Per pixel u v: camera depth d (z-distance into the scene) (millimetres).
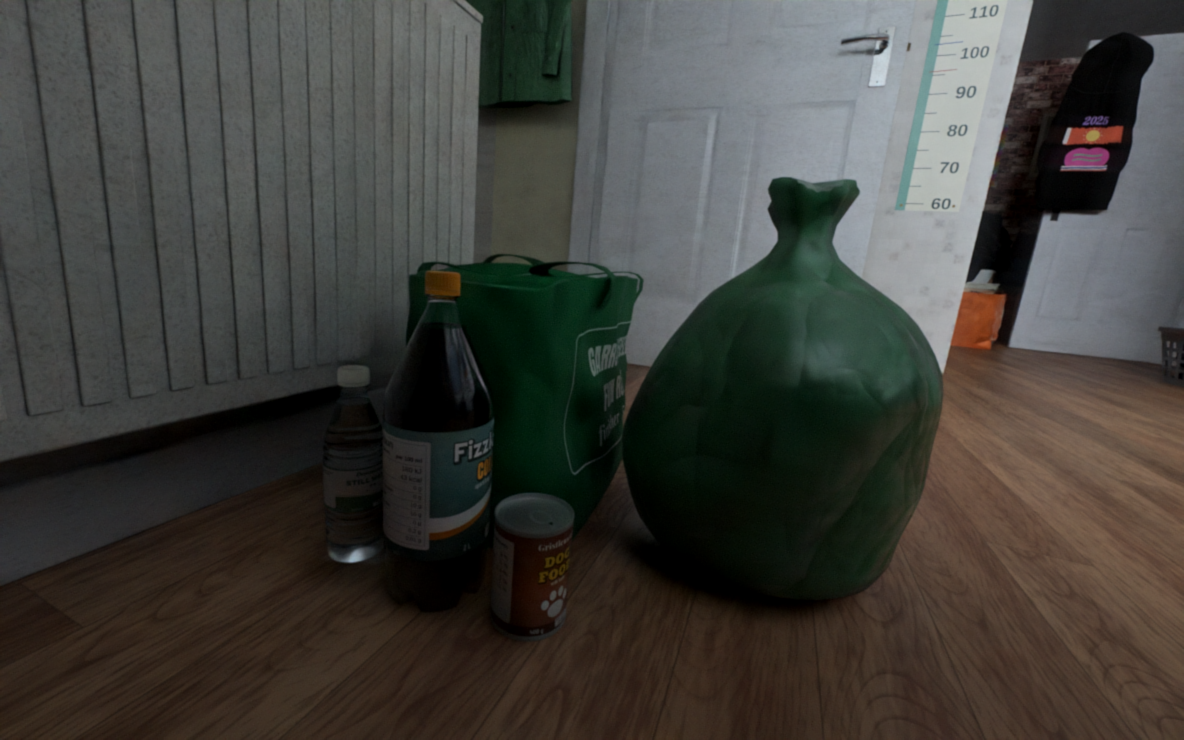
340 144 609
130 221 429
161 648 400
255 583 484
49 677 366
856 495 445
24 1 355
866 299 462
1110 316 3234
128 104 418
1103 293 3229
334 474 503
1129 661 471
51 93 373
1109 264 3195
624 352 778
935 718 391
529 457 532
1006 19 1284
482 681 392
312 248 599
